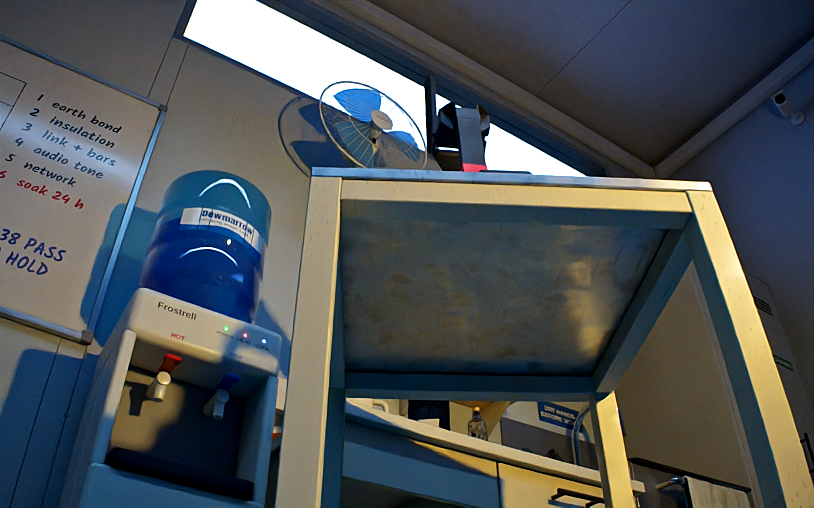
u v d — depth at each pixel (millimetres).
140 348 1241
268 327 1819
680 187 792
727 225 3200
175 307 1279
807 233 2790
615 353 1019
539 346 1060
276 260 1960
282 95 2377
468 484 1276
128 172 1821
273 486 1305
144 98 1990
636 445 2276
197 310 1303
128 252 1705
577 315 993
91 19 2071
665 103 3472
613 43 3205
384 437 1232
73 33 1997
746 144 3255
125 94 1964
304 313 665
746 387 633
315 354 637
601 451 1052
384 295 961
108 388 1131
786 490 557
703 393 2117
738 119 3331
